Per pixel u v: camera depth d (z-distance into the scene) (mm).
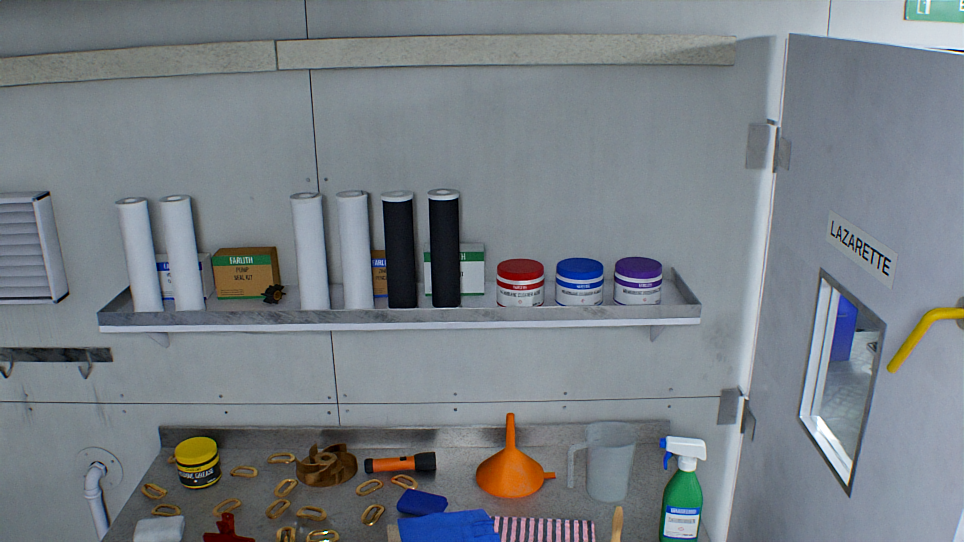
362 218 1523
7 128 1632
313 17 1560
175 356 1834
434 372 1851
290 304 1644
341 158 1666
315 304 1570
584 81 1610
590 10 1558
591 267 1580
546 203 1704
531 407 1886
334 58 1550
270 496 1715
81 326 1805
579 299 1569
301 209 1499
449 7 1555
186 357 1835
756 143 1651
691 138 1653
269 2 1548
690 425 1908
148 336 1815
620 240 1735
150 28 1562
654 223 1721
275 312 1532
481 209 1708
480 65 1597
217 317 1535
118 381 1859
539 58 1552
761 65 1596
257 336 1815
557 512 1650
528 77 1607
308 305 1572
